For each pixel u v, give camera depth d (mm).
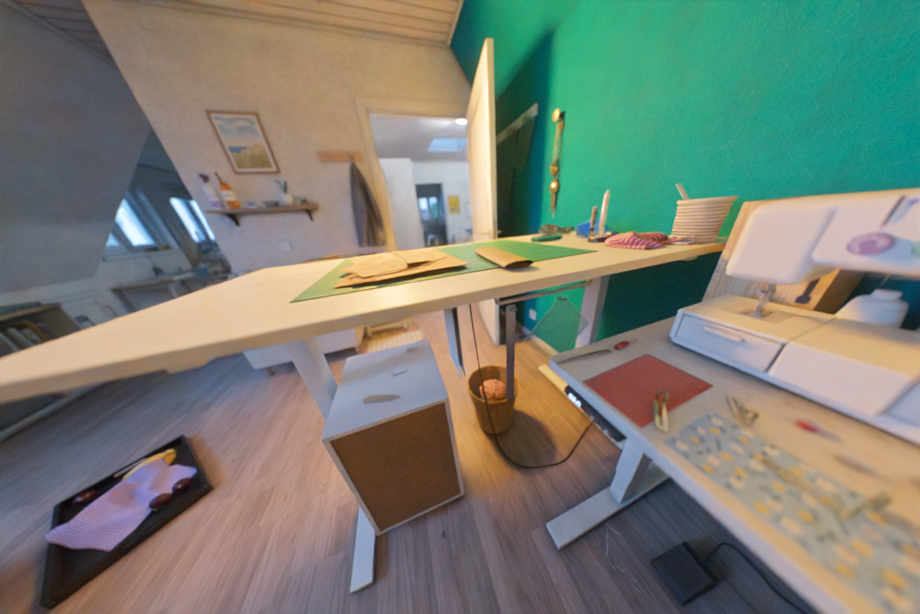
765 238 353
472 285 428
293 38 1451
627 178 961
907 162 447
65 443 1364
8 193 1512
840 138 506
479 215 1930
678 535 767
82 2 1162
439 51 1726
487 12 1331
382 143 3674
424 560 762
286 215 1785
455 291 401
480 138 1528
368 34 1549
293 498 975
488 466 1032
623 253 589
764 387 365
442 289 419
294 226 1830
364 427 581
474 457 1076
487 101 1239
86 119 1656
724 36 632
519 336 2101
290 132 1613
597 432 1142
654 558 723
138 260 2692
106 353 281
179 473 1115
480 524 839
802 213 316
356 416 607
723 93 656
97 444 1336
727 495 238
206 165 1532
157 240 3064
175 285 3062
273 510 939
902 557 188
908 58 428
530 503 887
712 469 261
